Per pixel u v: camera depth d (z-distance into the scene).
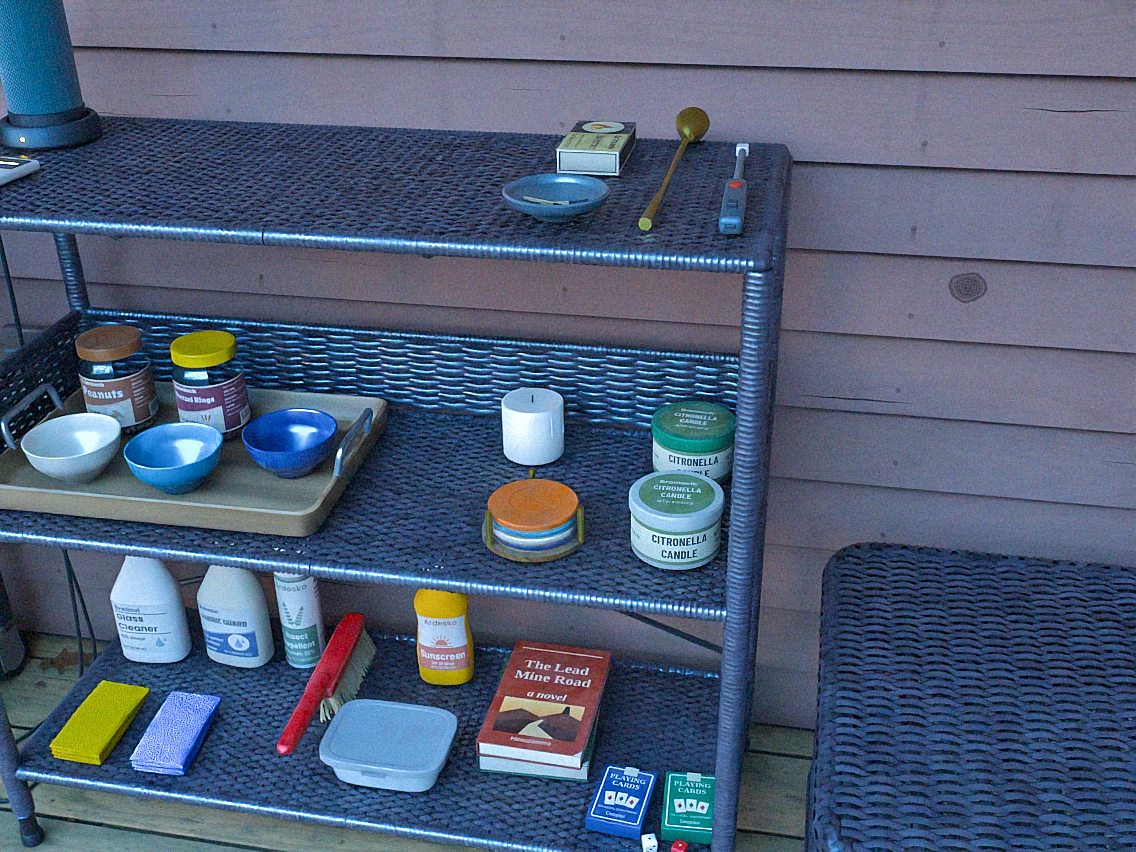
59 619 1.944
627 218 1.110
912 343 1.453
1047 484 1.493
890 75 1.316
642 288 1.481
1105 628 1.437
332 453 1.447
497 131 1.422
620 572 1.243
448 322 1.562
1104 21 1.245
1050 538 1.531
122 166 1.277
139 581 1.625
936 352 1.451
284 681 1.653
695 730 1.557
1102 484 1.480
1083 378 1.427
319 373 1.553
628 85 1.375
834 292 1.436
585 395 1.491
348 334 1.515
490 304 1.527
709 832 1.382
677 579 1.233
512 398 1.435
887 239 1.390
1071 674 1.246
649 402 1.478
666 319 1.488
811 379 1.492
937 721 1.198
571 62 1.379
